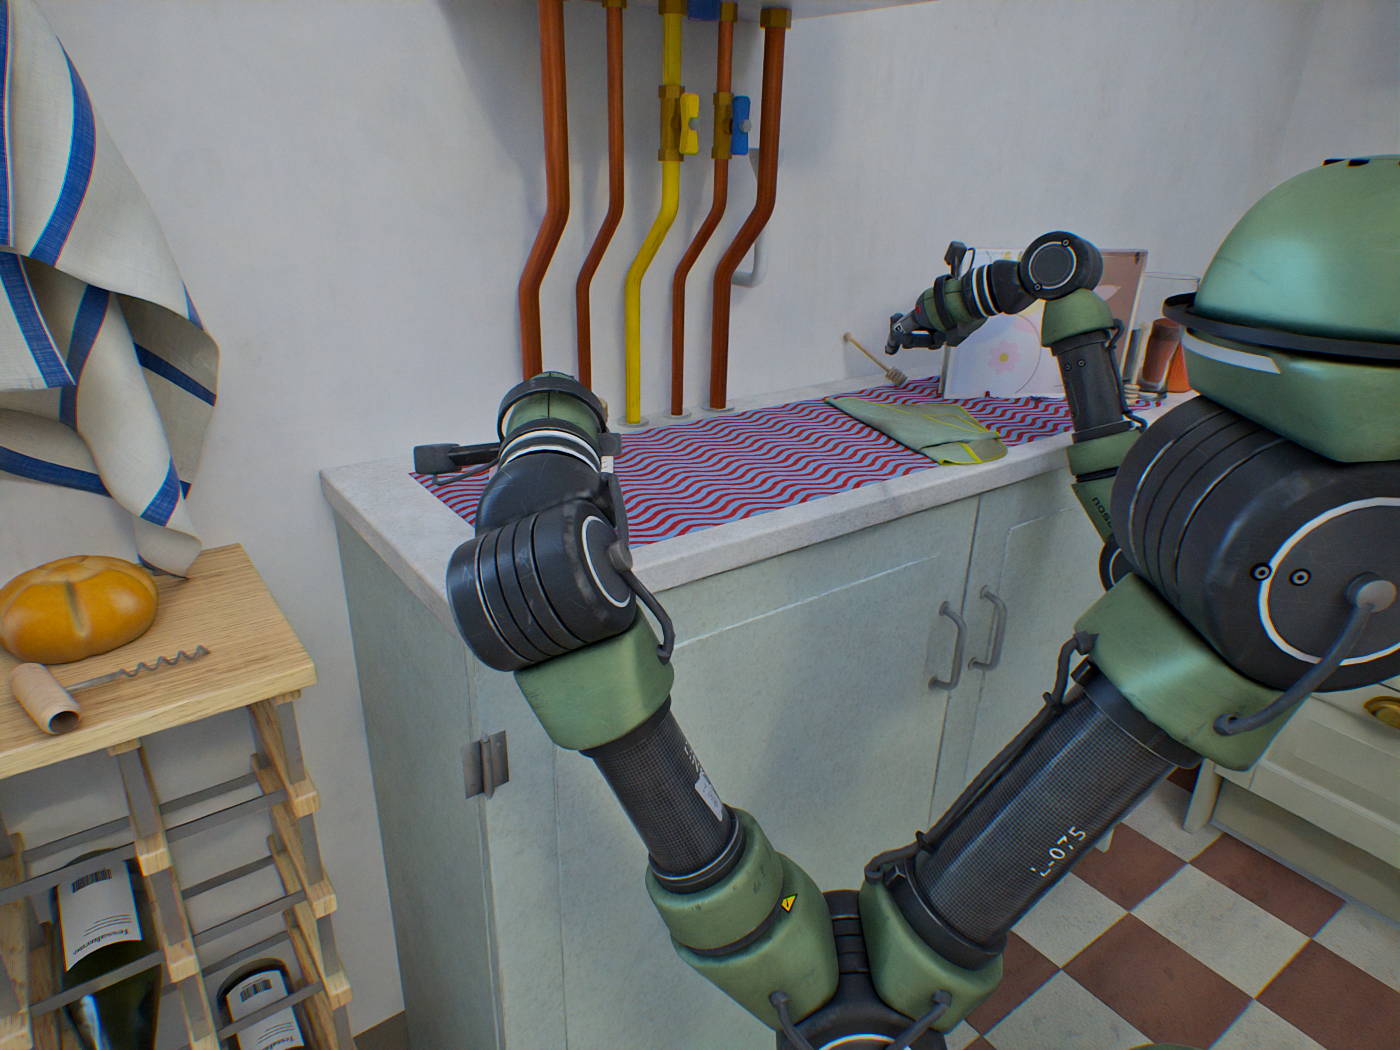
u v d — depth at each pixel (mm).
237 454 853
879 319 1318
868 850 1094
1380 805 1445
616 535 473
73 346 679
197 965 731
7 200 568
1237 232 379
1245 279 372
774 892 510
